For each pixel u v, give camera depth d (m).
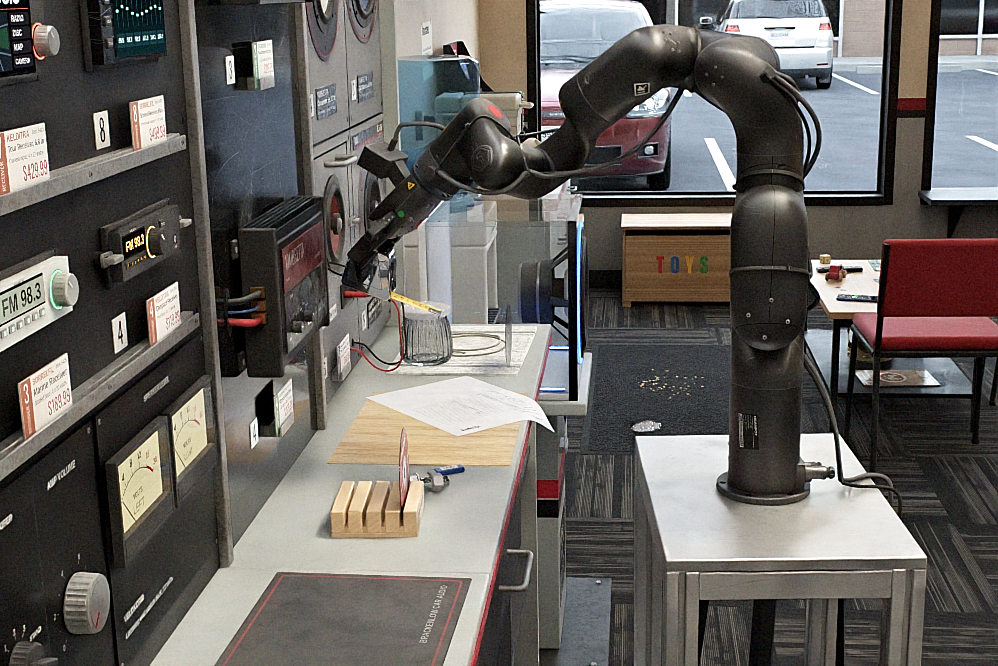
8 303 1.078
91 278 1.289
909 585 1.654
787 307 1.686
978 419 4.791
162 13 1.428
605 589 3.707
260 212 1.872
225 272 1.712
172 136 1.478
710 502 1.823
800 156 1.736
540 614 3.357
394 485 1.861
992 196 6.889
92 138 1.290
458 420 2.248
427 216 2.061
